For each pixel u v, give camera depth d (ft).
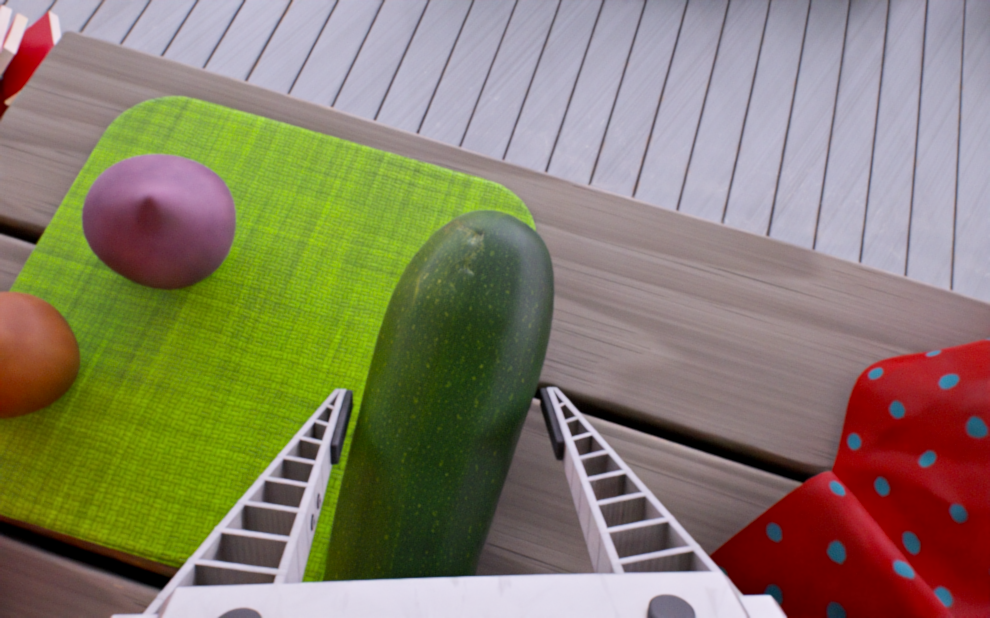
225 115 0.914
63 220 0.841
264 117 0.923
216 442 0.757
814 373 0.843
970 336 0.877
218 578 0.431
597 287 0.865
